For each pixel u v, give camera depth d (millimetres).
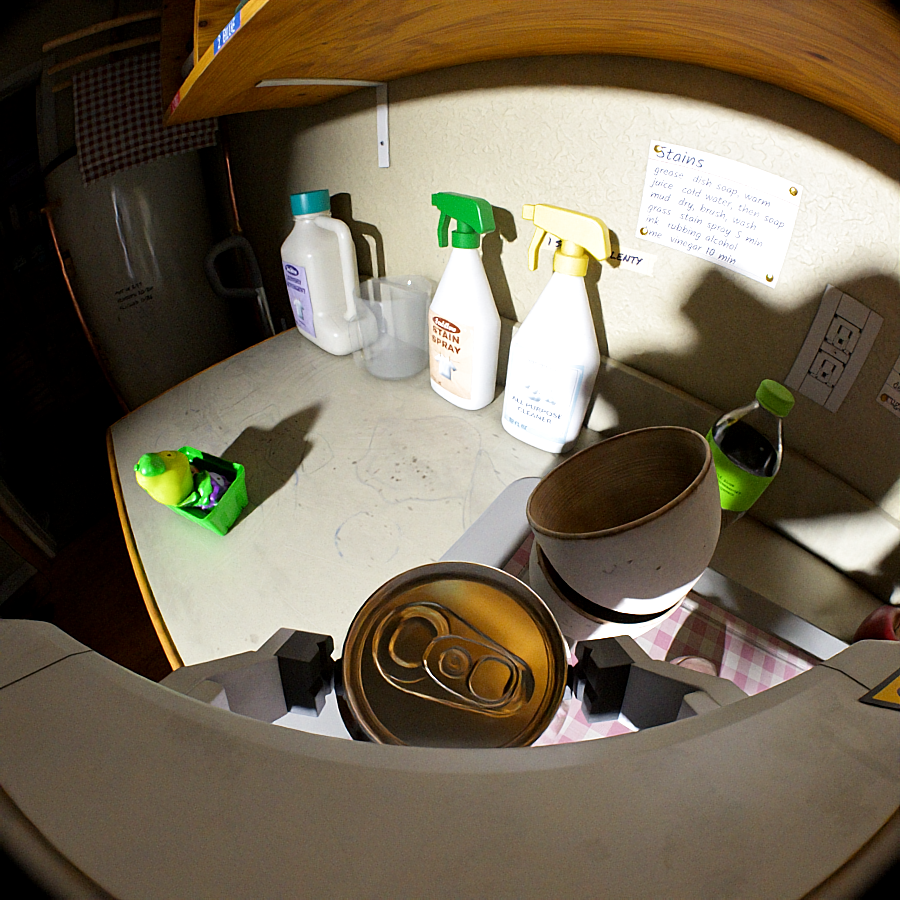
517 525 252
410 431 454
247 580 293
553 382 365
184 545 312
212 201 987
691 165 233
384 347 618
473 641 79
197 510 296
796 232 198
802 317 232
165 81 246
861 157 108
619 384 399
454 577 95
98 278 636
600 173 297
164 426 456
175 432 446
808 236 191
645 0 92
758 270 243
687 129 214
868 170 110
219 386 534
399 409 487
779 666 150
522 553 233
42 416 1761
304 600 284
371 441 439
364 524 349
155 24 425
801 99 119
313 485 384
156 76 352
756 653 161
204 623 254
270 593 286
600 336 405
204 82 202
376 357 592
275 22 129
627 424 419
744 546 317
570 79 247
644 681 64
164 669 850
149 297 764
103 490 1411
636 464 175
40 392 1700
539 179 343
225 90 251
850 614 224
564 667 71
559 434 403
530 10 142
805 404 264
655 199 276
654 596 114
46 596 890
